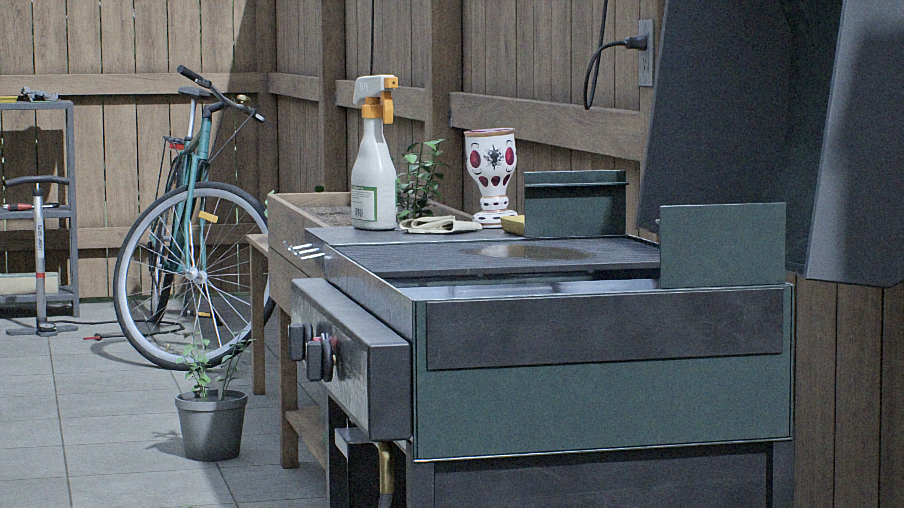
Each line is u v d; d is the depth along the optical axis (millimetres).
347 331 2066
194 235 8267
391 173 2700
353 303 2247
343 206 5019
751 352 2044
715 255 2029
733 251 2034
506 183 2739
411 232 2656
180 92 7351
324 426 4803
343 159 6615
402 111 5467
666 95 2582
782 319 2048
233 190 6622
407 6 5538
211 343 7138
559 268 2282
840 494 2718
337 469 2501
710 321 2029
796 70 2598
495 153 2706
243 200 6602
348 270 2318
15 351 6983
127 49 8151
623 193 2574
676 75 2582
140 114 8195
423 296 2362
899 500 2536
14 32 8033
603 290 2415
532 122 4110
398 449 2116
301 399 6008
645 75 3220
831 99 2029
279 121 8262
